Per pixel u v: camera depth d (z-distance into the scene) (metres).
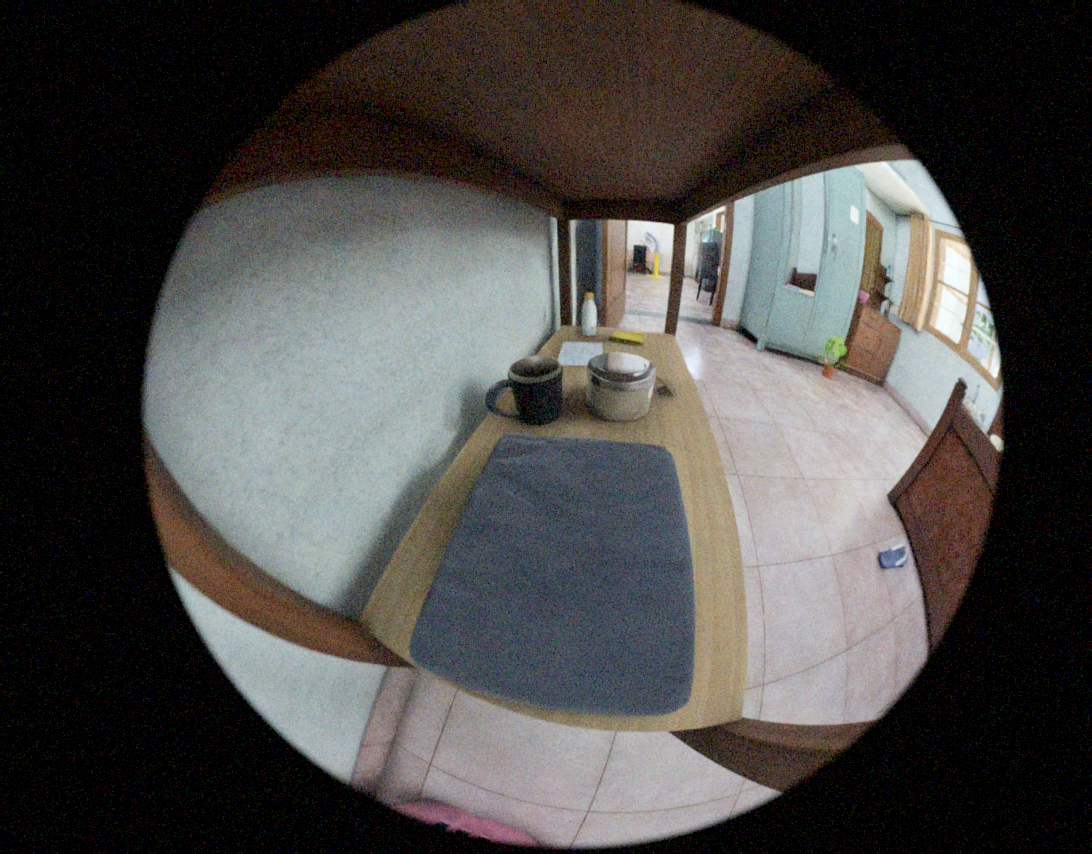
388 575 0.213
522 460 0.285
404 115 0.073
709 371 1.206
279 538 0.103
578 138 0.214
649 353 0.717
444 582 0.166
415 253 0.258
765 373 1.222
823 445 0.703
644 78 0.063
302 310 0.127
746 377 1.166
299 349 0.135
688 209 0.481
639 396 0.426
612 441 0.310
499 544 0.199
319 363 0.163
